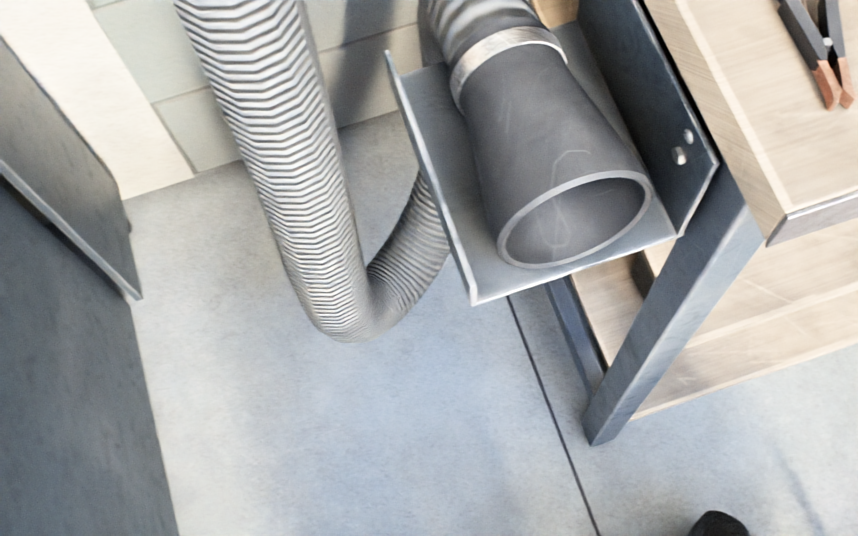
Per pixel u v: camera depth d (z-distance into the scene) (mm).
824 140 521
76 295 1129
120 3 1141
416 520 1330
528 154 590
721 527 1135
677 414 1365
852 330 1244
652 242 673
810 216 515
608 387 1098
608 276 1290
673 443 1350
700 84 563
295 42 568
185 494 1361
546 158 582
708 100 559
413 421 1382
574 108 607
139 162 1460
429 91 729
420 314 1442
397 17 1340
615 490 1330
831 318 1251
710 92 552
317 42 1332
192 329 1453
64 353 1023
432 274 1116
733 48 546
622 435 1358
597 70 728
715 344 1247
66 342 1041
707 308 776
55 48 1170
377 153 1549
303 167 680
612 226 657
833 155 517
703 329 896
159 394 1418
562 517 1320
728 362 1237
